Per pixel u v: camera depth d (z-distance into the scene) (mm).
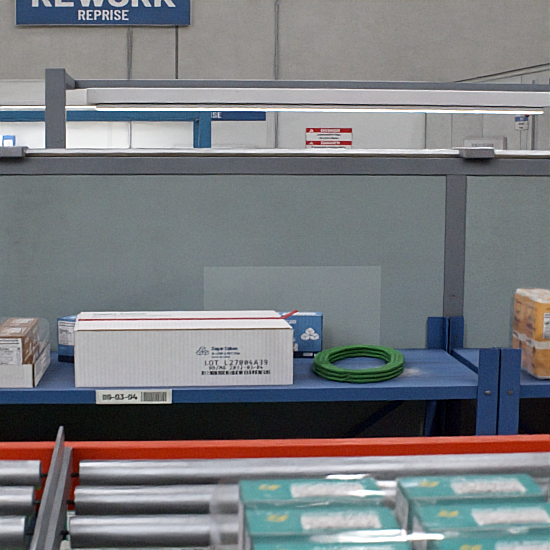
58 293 2729
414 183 2755
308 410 2806
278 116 10699
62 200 2702
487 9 10713
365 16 10643
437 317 2787
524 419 2848
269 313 2541
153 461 1311
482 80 8875
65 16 10409
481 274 2794
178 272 2742
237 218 2736
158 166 2703
